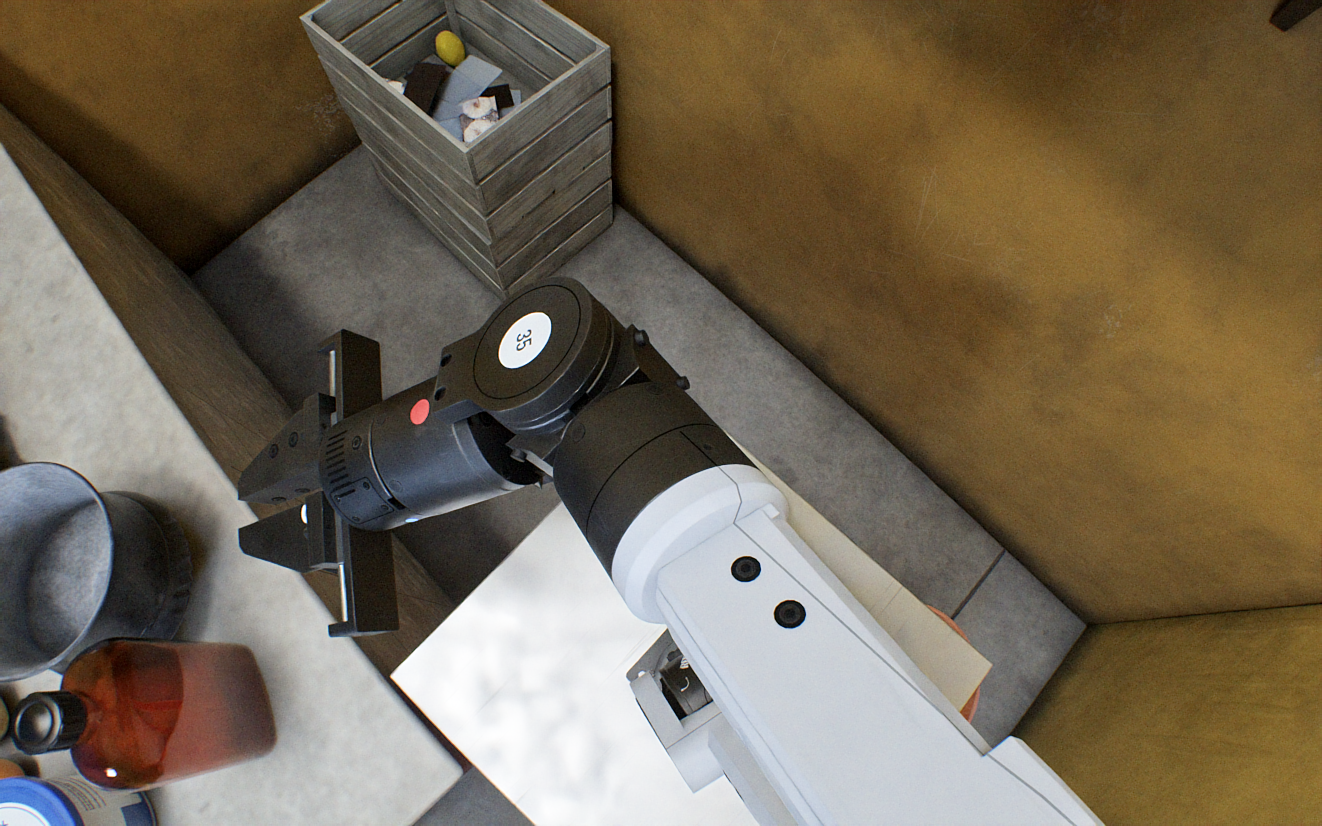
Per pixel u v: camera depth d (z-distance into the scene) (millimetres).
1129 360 845
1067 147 712
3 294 610
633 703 506
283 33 1330
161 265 1306
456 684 506
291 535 324
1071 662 1303
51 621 482
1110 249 758
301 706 500
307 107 1514
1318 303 605
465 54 1464
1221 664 920
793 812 157
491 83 1436
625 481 201
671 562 192
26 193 650
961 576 1399
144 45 1131
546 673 511
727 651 170
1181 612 1095
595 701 505
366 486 286
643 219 1637
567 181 1358
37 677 495
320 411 322
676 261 1622
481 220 1252
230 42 1256
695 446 204
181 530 504
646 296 1590
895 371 1294
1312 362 648
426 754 493
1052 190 766
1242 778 739
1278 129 537
